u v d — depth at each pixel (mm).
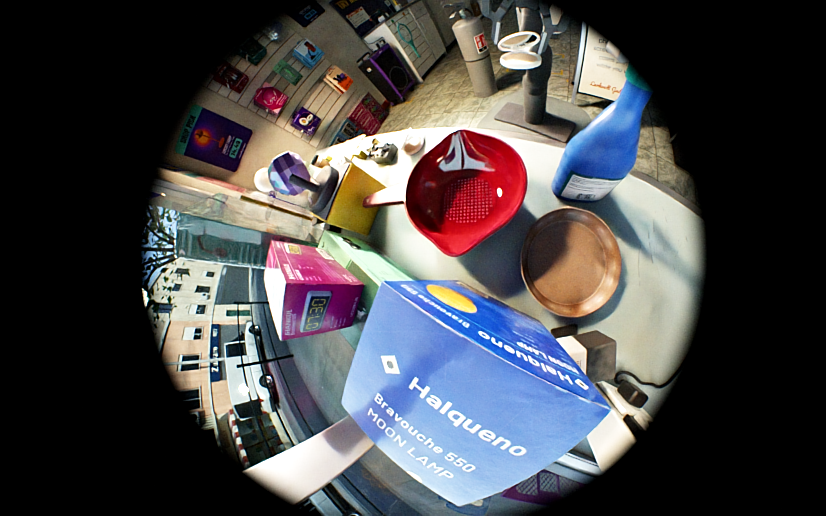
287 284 122
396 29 690
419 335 88
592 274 172
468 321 99
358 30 671
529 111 397
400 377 90
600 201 174
